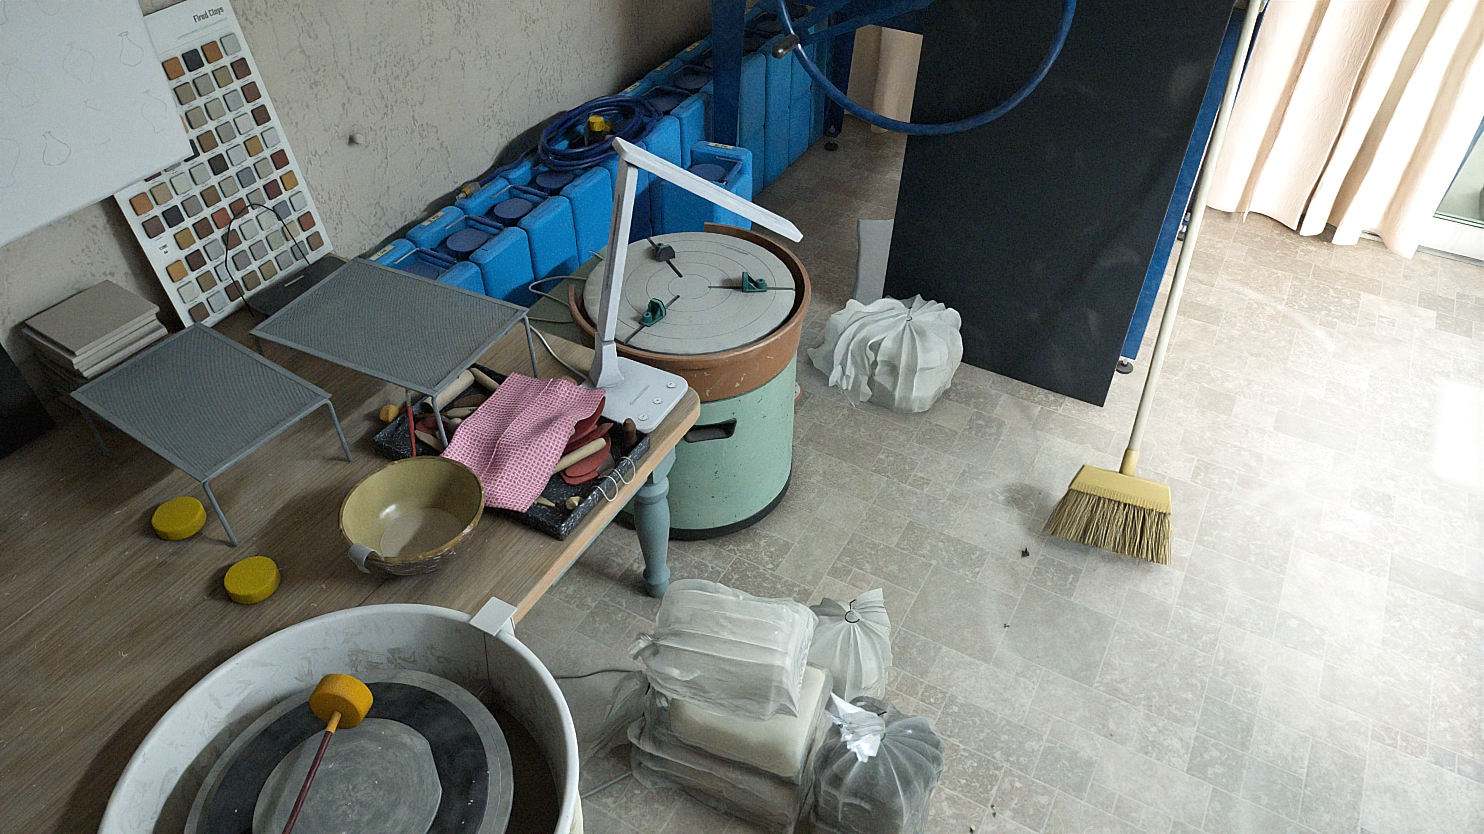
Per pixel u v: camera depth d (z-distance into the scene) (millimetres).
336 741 1174
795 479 2201
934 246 2378
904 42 3172
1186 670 1835
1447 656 1854
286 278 1863
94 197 1404
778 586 1982
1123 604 1947
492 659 1287
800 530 2091
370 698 1180
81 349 1521
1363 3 2537
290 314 1605
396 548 1388
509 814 1124
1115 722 1757
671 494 1973
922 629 1905
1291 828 1613
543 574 1393
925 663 1849
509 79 2425
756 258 1963
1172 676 1825
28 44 1266
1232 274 2785
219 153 1763
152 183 1674
